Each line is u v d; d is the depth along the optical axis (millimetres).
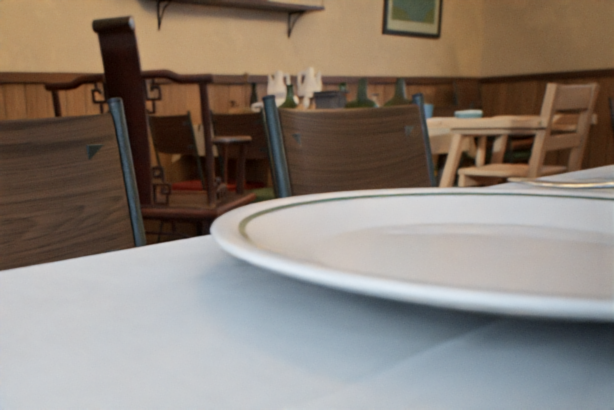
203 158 3749
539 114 4995
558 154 4932
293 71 4052
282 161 775
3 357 157
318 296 200
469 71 5219
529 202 281
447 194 299
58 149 659
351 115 890
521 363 143
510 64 5105
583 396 126
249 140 2273
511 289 176
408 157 951
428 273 196
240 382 138
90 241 671
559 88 2221
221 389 135
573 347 151
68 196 662
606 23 4539
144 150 2092
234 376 141
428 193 301
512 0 5014
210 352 156
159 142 3203
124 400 131
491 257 213
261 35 3843
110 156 683
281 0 3887
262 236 227
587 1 4610
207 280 223
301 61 4078
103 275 236
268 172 4080
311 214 276
